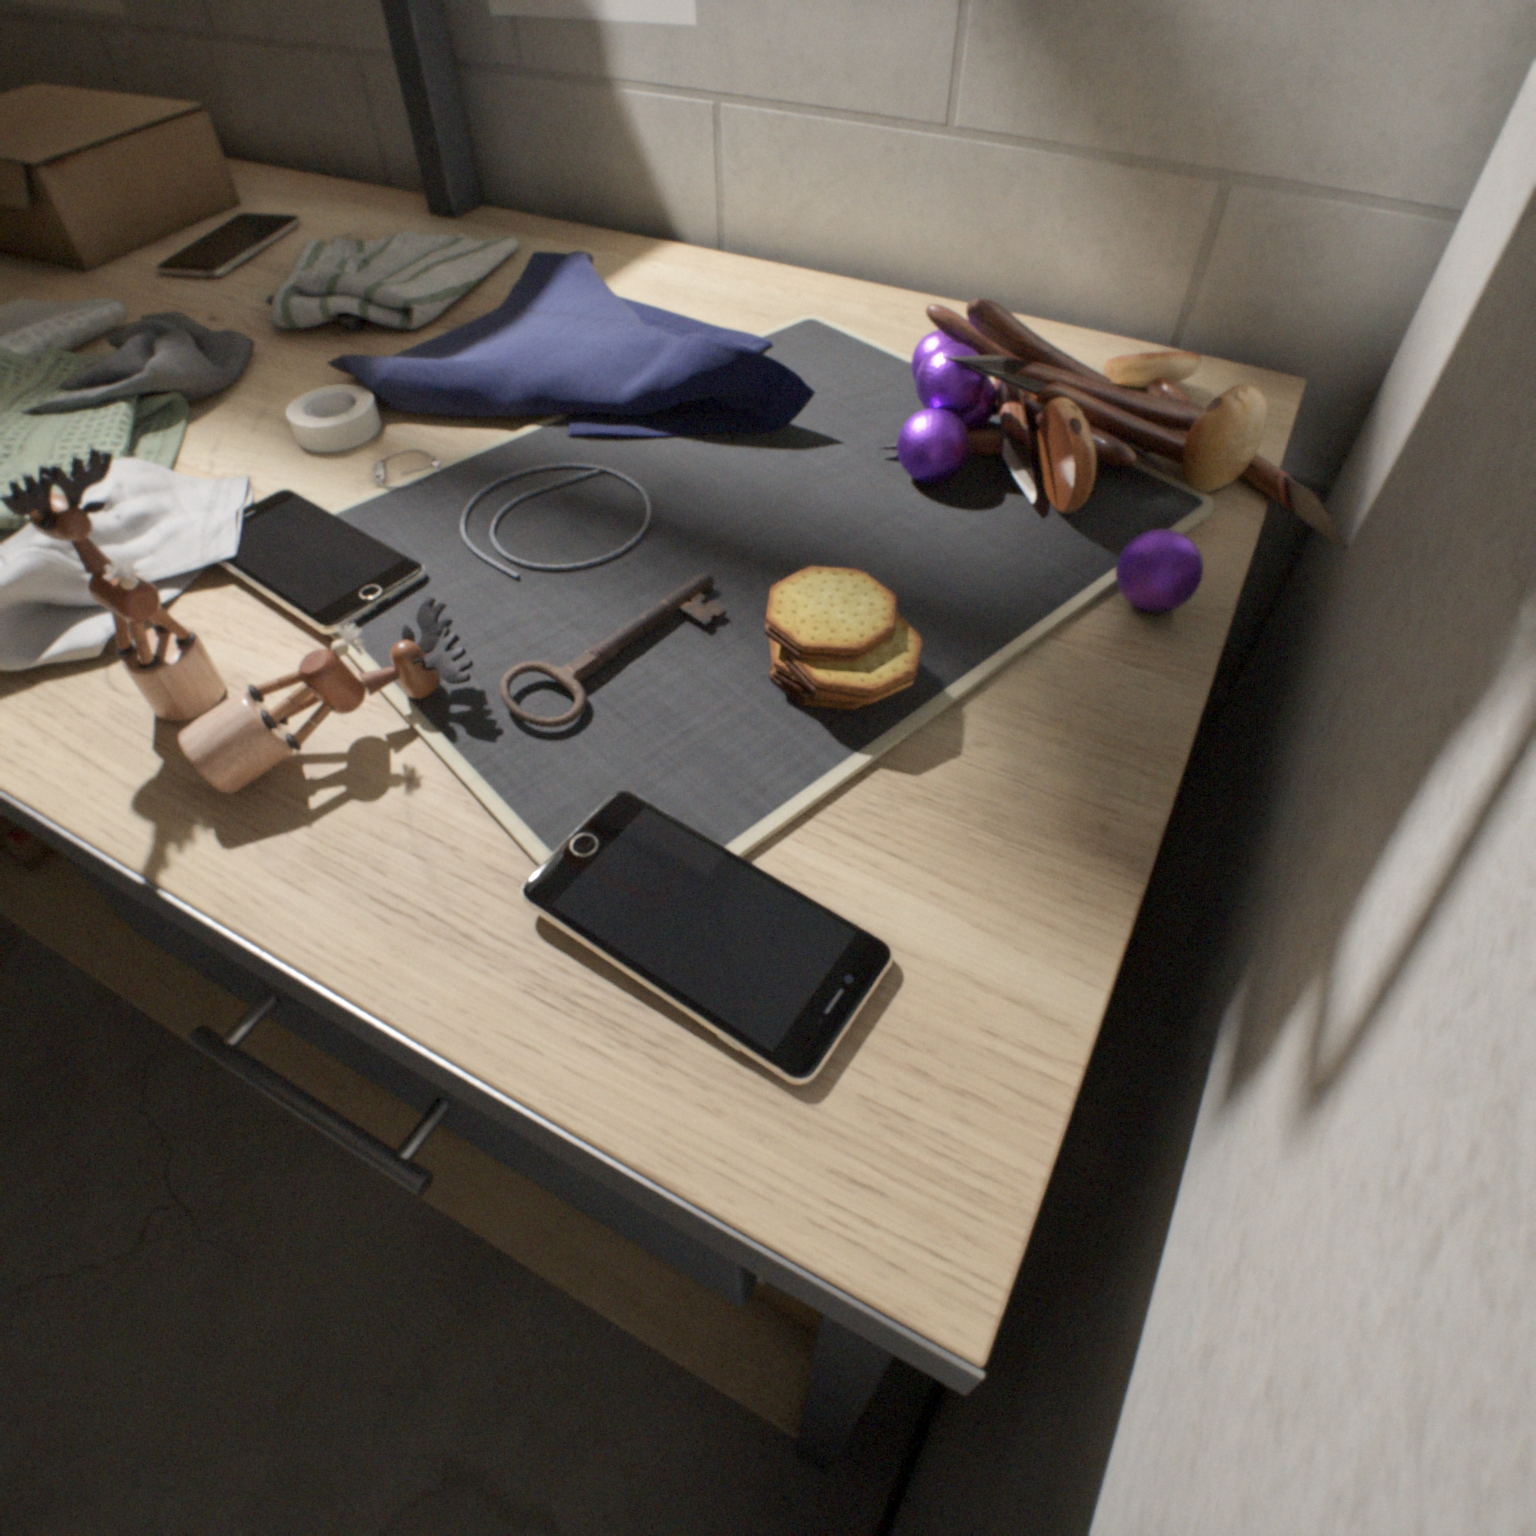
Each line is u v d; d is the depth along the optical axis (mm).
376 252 807
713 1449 993
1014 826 412
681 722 448
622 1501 963
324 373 693
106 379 652
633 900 373
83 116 852
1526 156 452
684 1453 991
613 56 783
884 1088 335
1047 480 563
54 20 1049
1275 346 694
